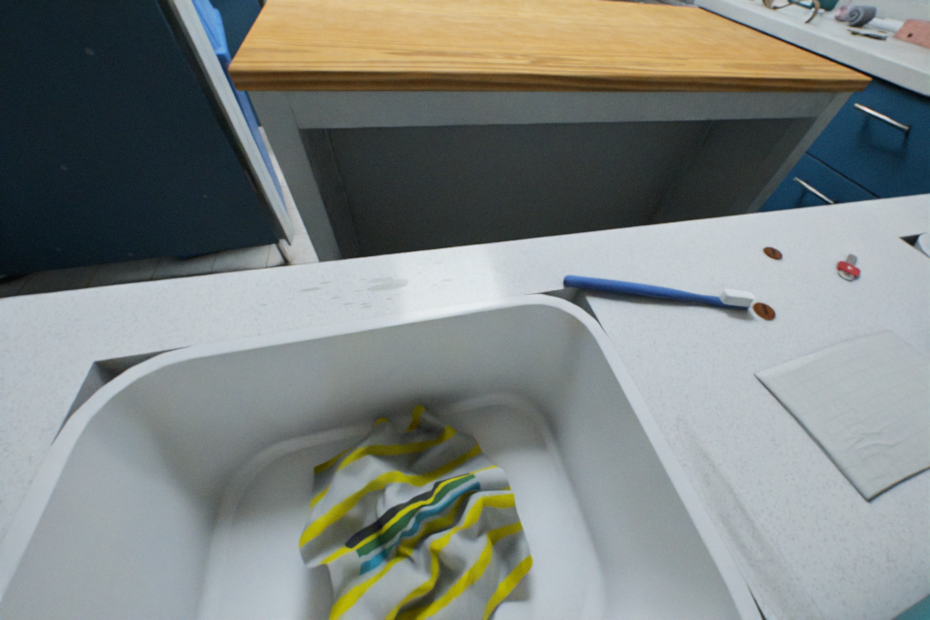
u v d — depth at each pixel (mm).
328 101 524
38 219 1006
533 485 326
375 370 305
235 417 289
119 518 217
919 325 342
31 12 723
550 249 361
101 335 252
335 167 870
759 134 946
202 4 1058
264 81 472
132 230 1108
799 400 270
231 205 1143
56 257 1099
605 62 633
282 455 322
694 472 230
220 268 1391
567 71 579
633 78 606
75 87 826
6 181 919
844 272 381
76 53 786
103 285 1285
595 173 1136
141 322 261
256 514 291
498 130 938
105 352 244
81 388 228
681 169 1213
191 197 1087
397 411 349
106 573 203
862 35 1078
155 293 279
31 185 942
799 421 261
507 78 551
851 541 213
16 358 235
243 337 262
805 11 1323
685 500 218
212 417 277
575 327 309
